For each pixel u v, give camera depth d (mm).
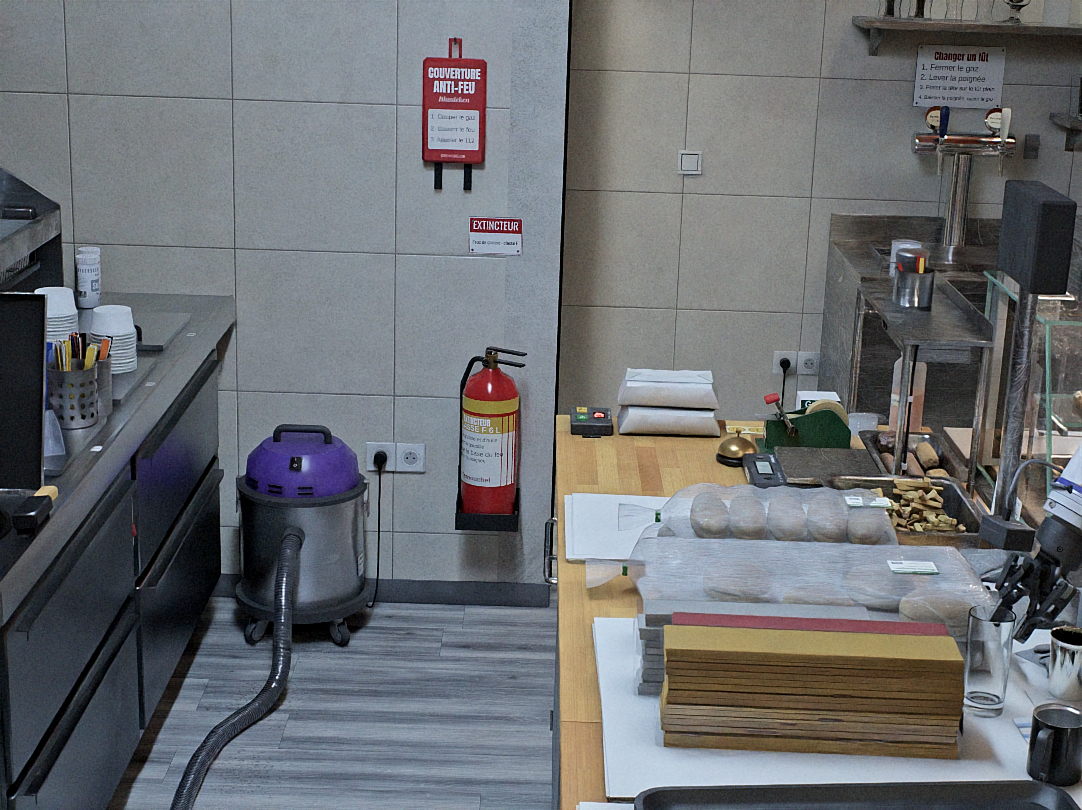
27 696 3016
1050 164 6030
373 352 4935
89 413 3578
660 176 6041
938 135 5825
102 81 4727
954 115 5984
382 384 4961
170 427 4064
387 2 4670
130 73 4721
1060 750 2242
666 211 6075
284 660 4436
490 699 4540
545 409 4982
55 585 3121
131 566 3775
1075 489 2398
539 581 5126
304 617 4745
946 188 5909
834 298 5944
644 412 3723
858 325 3796
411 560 5108
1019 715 2457
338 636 4809
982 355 3304
